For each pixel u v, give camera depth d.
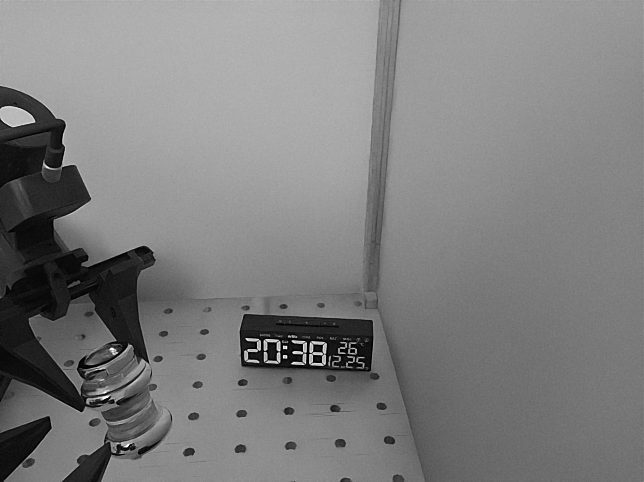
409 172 0.647
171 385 0.728
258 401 0.708
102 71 0.698
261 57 0.705
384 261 0.805
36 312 0.432
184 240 0.824
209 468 0.627
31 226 0.412
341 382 0.737
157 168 0.766
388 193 0.764
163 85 0.712
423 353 0.609
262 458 0.639
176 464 0.630
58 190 0.383
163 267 0.843
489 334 0.421
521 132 0.359
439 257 0.541
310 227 0.830
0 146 0.400
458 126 0.477
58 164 0.371
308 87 0.728
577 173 0.296
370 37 0.704
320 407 0.701
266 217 0.816
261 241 0.835
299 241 0.840
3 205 0.383
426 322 0.593
